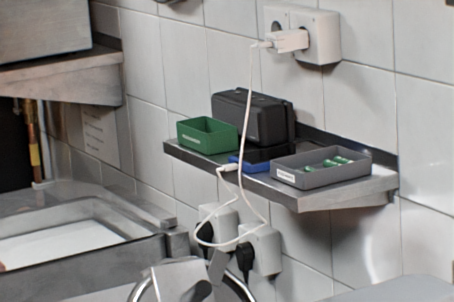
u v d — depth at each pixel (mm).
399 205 1930
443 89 1772
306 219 2191
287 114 2102
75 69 2702
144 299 2091
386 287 1658
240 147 2120
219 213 2406
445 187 1814
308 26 1970
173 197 2677
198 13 2397
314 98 2085
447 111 1774
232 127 2111
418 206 1883
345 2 1946
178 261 2142
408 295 1625
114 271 2403
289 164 1948
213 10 2340
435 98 1792
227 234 2417
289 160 1946
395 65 1862
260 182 1915
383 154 1933
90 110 2991
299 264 2245
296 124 2148
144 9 2611
